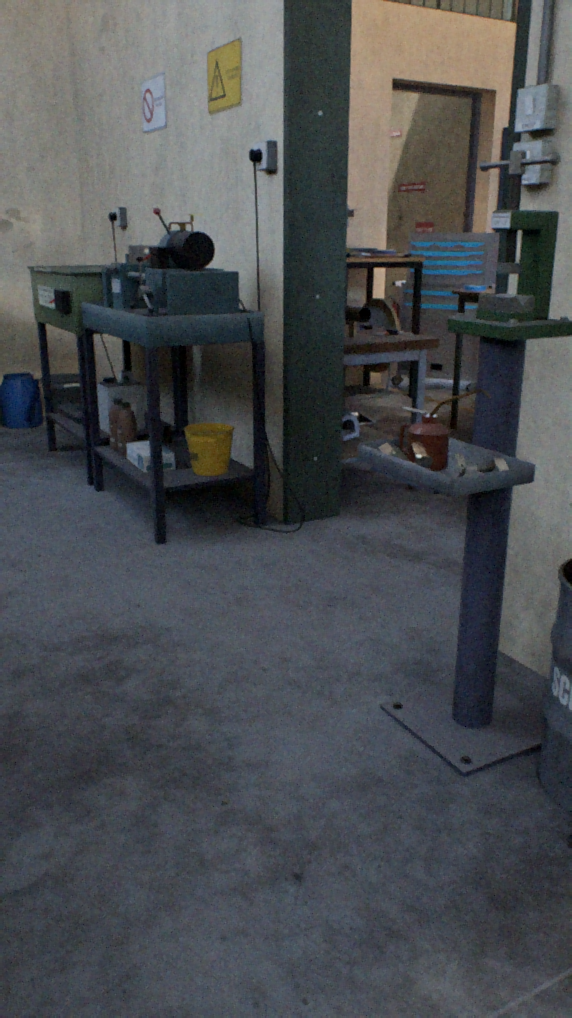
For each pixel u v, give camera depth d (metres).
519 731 1.834
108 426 3.744
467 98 6.837
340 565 2.792
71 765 1.728
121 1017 1.170
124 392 3.734
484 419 1.638
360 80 5.571
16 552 2.894
